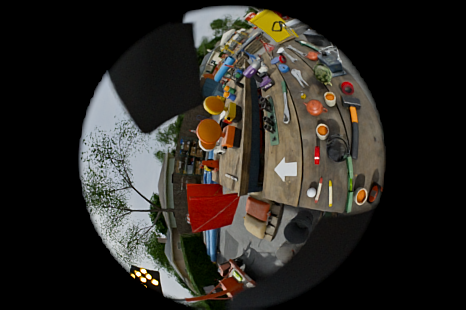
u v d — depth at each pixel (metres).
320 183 0.233
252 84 0.742
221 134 0.631
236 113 0.695
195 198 0.516
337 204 0.142
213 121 0.590
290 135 0.399
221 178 0.901
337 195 0.155
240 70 0.780
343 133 0.149
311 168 0.289
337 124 0.171
